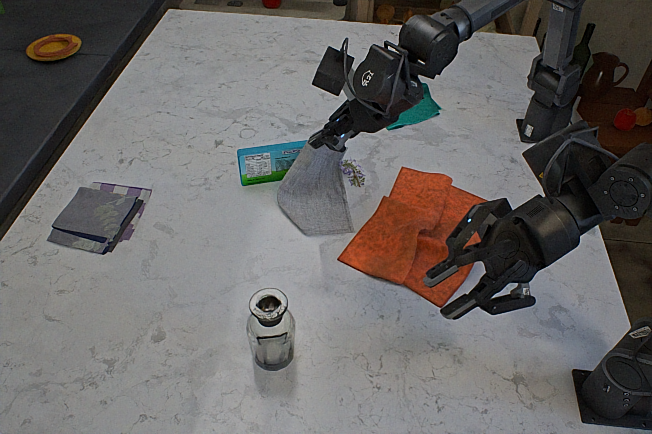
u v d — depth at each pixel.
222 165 1.067
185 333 0.798
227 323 0.812
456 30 0.765
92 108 1.362
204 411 0.715
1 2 1.588
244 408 0.720
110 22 1.507
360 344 0.793
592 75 2.066
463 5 0.781
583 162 0.575
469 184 1.047
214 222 0.958
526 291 0.611
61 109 1.207
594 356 0.787
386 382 0.752
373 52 0.741
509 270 0.591
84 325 0.802
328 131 0.898
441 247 0.895
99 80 1.329
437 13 0.770
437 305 0.842
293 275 0.880
